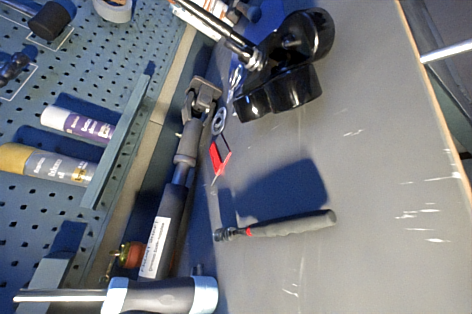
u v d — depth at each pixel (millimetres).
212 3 694
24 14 584
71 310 456
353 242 135
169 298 219
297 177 200
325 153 180
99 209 541
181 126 758
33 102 534
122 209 594
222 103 516
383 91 153
